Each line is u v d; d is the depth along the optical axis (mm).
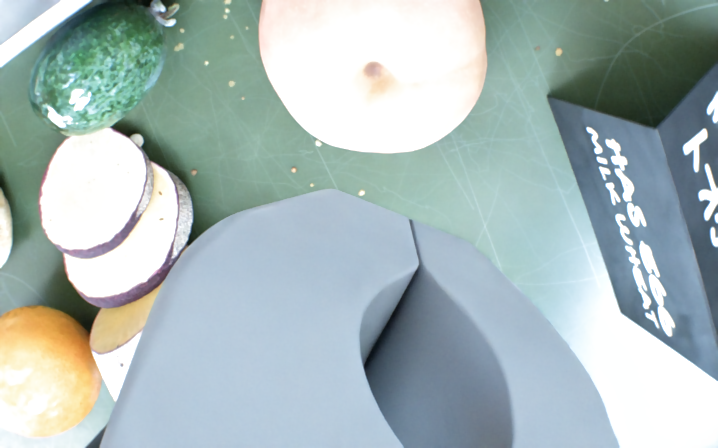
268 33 322
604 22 360
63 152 421
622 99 371
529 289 413
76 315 472
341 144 339
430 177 402
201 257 125
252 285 124
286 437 103
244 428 102
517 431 120
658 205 319
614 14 358
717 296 320
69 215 414
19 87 426
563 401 130
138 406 98
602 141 342
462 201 403
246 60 398
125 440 94
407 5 303
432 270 154
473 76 327
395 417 156
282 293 125
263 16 326
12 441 520
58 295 469
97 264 419
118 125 423
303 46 309
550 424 124
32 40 342
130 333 406
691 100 314
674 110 304
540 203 396
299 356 115
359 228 159
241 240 133
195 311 114
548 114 380
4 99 431
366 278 139
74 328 444
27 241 460
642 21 356
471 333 141
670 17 353
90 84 366
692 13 350
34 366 422
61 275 464
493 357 135
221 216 431
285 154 412
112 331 419
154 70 381
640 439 432
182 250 417
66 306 471
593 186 372
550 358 140
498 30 371
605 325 412
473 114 387
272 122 407
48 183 419
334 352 119
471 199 402
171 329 110
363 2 301
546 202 396
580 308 412
